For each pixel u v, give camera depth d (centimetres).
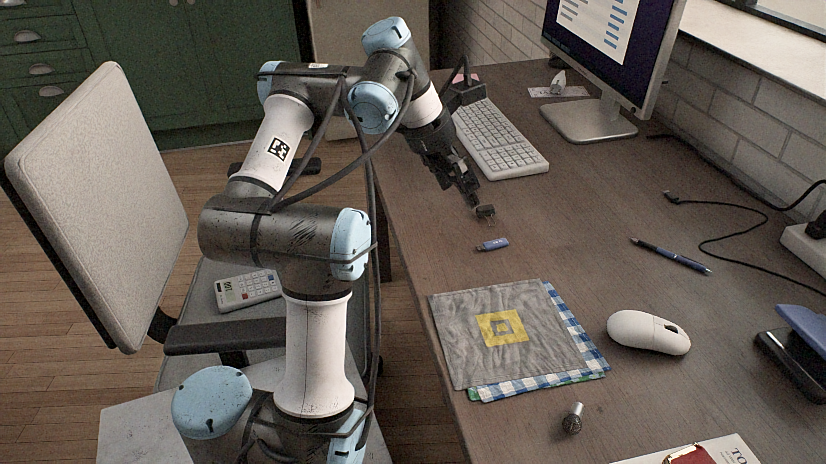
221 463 63.4
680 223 101.5
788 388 72.0
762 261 92.4
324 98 66.9
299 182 258.3
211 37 253.4
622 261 93.3
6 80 244.2
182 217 131.2
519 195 110.4
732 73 113.8
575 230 100.6
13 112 252.5
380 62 67.4
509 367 75.5
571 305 85.3
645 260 93.4
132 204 109.2
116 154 106.1
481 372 74.9
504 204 108.0
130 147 111.4
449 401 73.0
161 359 174.5
